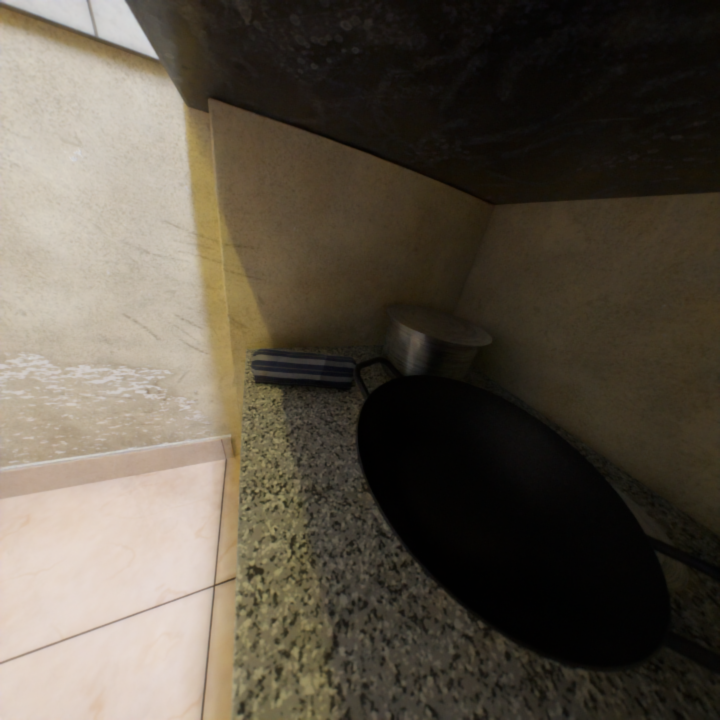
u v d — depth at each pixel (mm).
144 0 135
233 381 521
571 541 165
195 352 451
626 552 139
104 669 293
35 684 271
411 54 147
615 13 99
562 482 203
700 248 236
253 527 173
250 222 324
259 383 342
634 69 122
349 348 507
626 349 298
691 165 191
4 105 219
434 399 299
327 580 152
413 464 250
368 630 132
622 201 292
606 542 151
